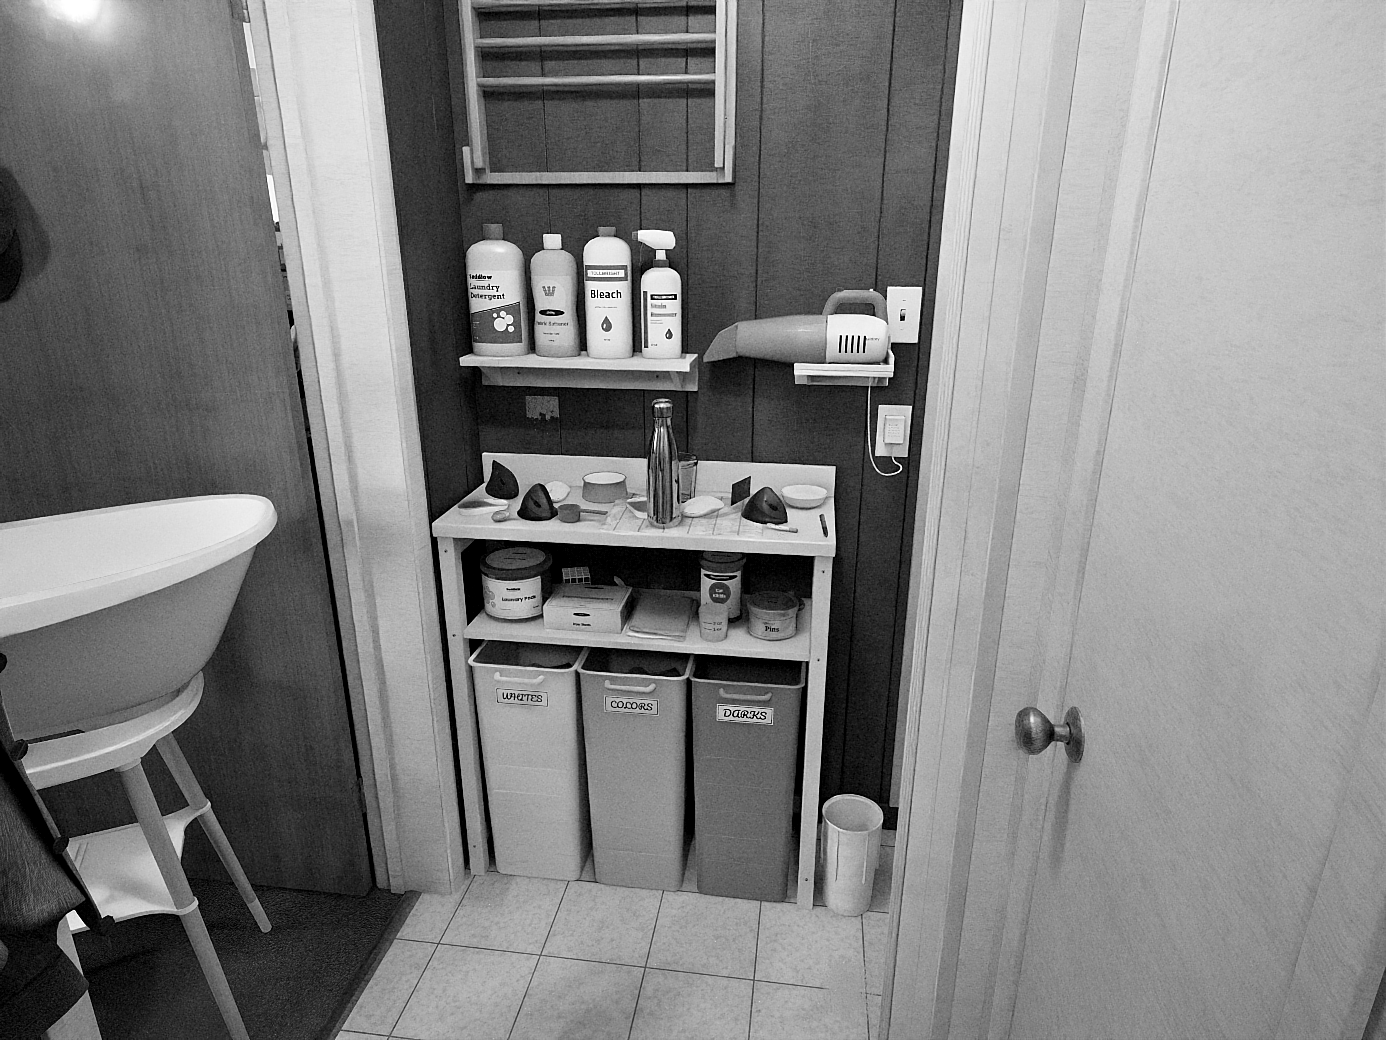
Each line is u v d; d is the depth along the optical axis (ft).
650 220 6.073
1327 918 1.663
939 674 4.121
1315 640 1.796
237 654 6.052
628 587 6.479
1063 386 3.542
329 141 4.953
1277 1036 1.828
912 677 4.473
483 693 6.314
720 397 6.414
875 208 5.844
